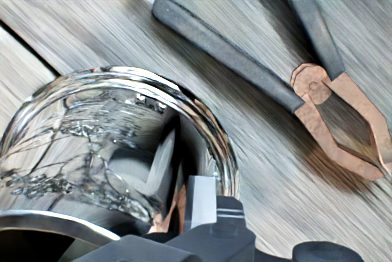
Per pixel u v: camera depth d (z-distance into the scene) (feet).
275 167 0.808
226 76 0.774
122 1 0.750
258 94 0.780
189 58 0.769
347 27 0.753
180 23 0.710
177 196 0.556
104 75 0.760
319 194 0.818
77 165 0.509
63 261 0.814
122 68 0.765
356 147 0.798
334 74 0.723
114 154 0.550
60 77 0.771
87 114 0.649
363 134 0.792
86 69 0.767
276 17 0.751
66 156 0.527
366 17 0.749
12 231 0.772
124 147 0.573
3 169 0.535
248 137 0.797
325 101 0.781
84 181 0.482
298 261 0.320
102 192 0.474
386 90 0.775
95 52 0.769
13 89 0.784
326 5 0.746
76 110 0.670
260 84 0.729
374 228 0.831
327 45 0.713
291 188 0.816
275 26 0.754
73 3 0.752
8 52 0.770
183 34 0.715
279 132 0.794
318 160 0.804
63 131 0.598
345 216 0.826
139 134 0.620
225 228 0.348
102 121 0.627
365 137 0.793
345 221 0.829
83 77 0.762
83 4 0.752
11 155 0.580
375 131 0.745
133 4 0.751
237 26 0.756
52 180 0.476
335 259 0.326
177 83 0.772
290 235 0.836
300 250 0.336
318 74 0.728
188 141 0.701
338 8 0.746
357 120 0.787
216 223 0.355
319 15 0.705
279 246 0.842
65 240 0.774
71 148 0.547
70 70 0.777
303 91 0.735
